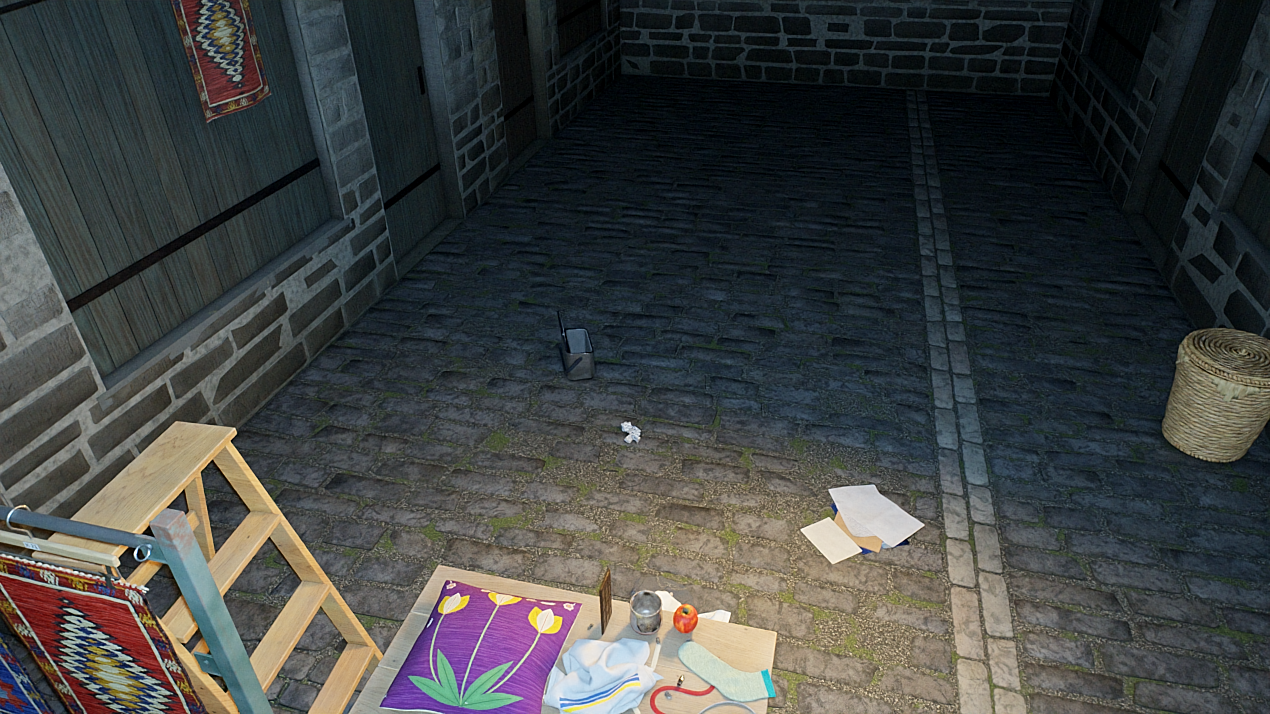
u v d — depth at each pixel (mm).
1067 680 2688
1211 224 4521
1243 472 3543
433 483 3550
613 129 7792
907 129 7677
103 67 3036
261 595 3037
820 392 4090
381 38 4892
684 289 5037
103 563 1473
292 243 4225
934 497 3437
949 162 6895
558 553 3194
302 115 4181
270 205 4026
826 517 3343
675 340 4530
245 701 1592
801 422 3885
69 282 3008
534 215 6046
